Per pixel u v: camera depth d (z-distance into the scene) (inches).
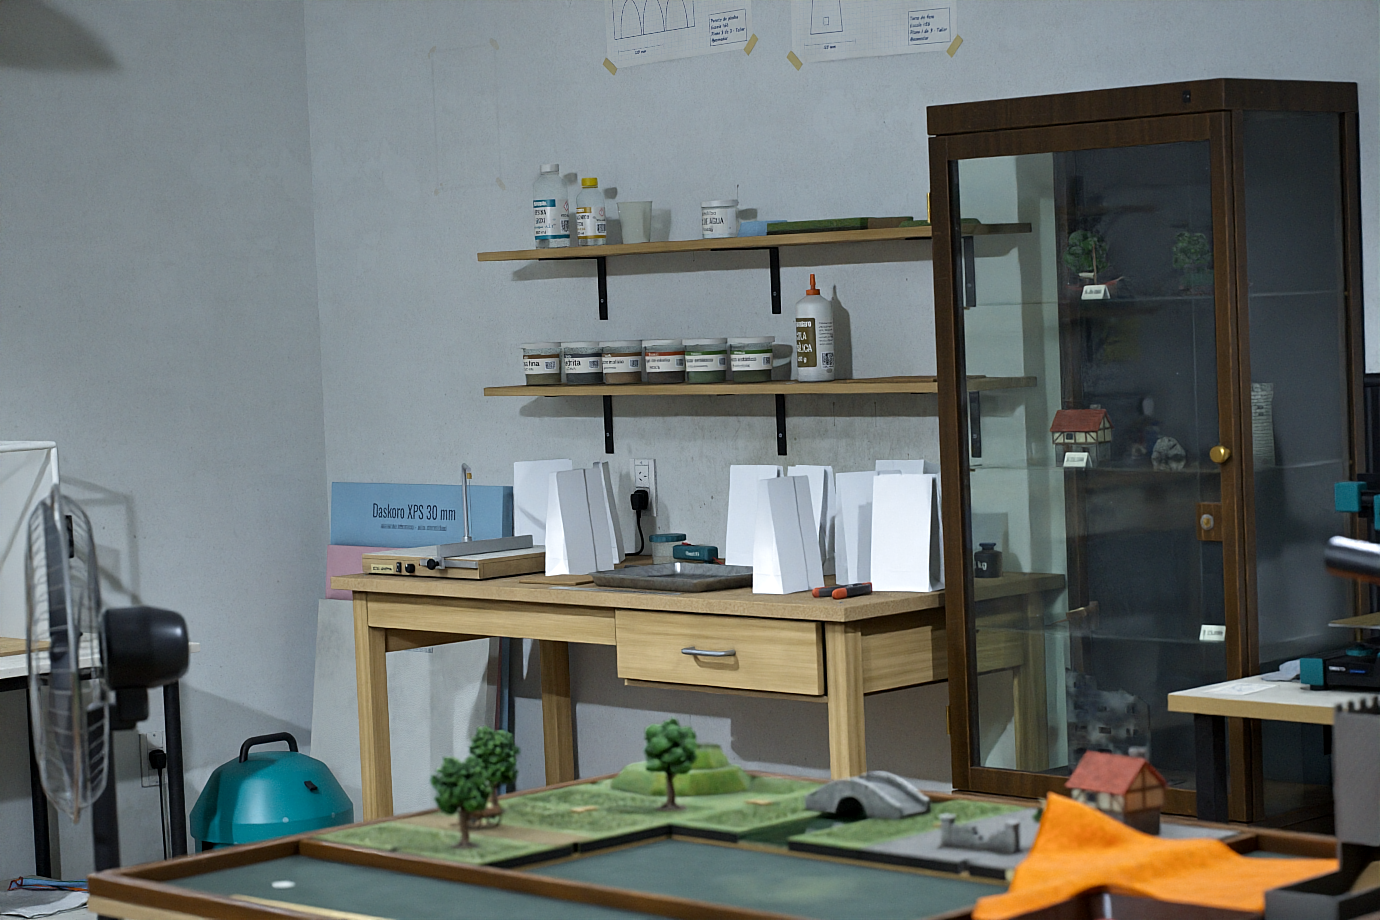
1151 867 126.60
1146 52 210.37
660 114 244.79
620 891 125.59
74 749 140.41
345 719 270.65
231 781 251.33
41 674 232.24
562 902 127.67
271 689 275.02
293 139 275.98
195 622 269.10
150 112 265.10
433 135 264.96
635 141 247.06
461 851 135.81
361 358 274.28
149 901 130.57
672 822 141.33
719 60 239.66
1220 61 206.07
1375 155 198.00
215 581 270.56
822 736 236.95
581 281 252.84
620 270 249.40
